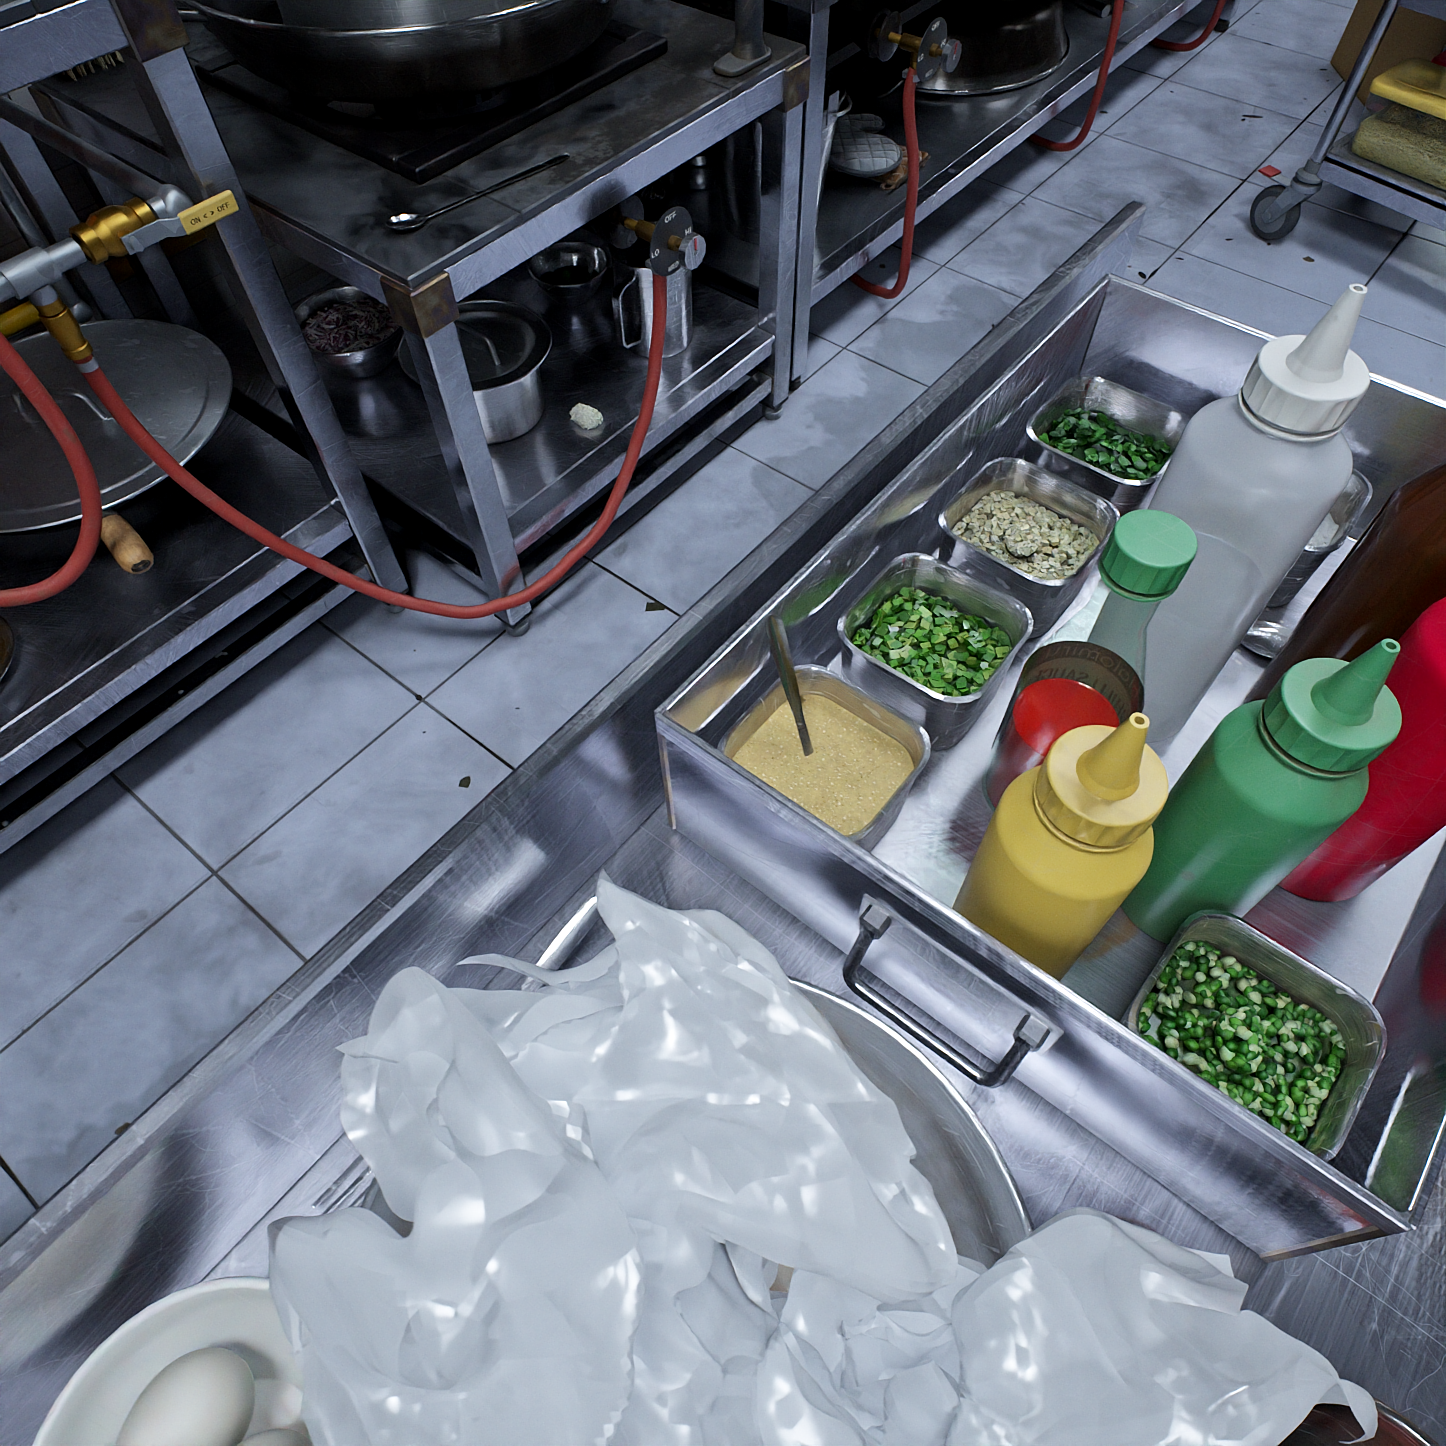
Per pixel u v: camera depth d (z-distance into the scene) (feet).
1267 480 1.586
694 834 1.752
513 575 4.250
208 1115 1.198
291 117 3.575
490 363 4.282
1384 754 1.396
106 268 4.336
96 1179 1.117
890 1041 1.270
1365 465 2.057
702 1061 0.977
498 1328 0.830
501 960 1.255
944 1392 0.939
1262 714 1.292
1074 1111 1.486
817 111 4.351
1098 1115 1.439
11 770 3.503
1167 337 2.146
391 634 4.582
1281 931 1.669
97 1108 3.402
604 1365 0.795
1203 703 1.936
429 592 4.727
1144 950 1.653
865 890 1.440
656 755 1.695
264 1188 1.405
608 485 5.133
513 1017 1.099
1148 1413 0.928
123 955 3.710
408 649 4.531
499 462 4.414
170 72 2.738
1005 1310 0.939
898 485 1.784
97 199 4.238
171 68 2.734
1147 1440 0.917
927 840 1.773
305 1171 1.477
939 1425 0.941
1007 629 1.870
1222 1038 1.421
